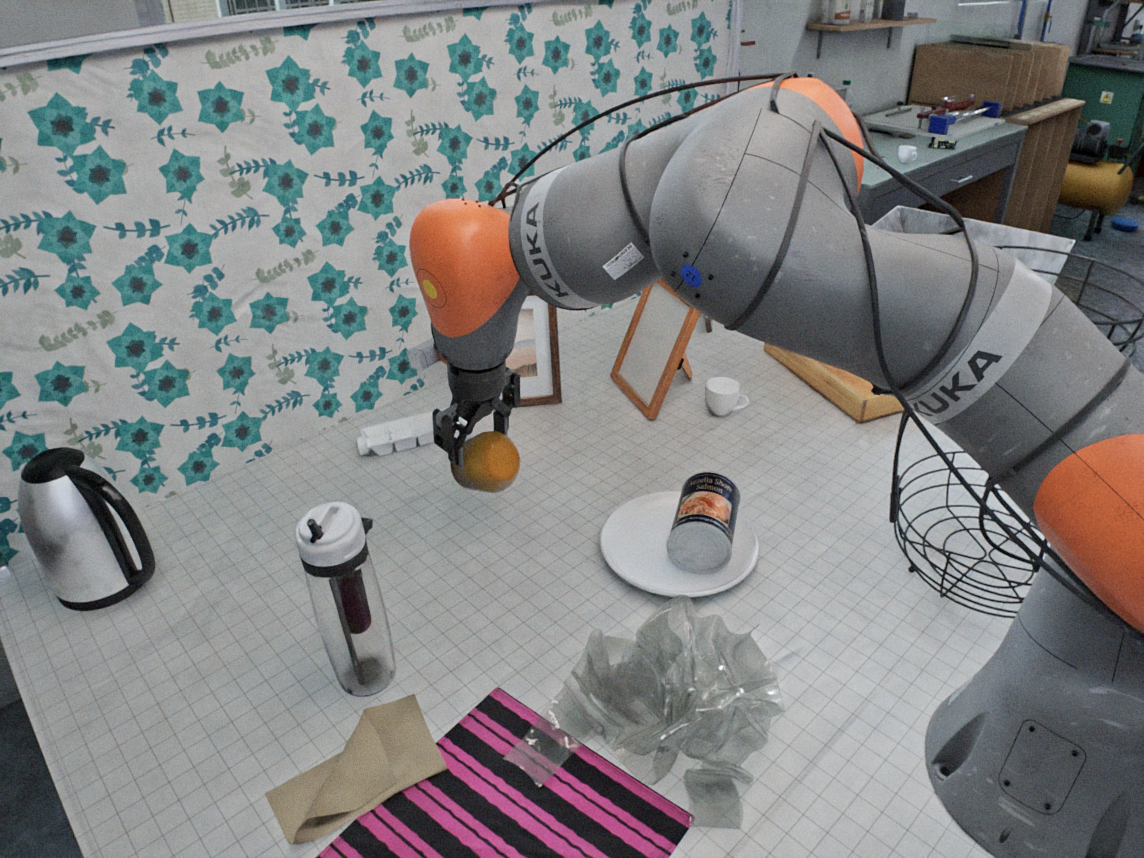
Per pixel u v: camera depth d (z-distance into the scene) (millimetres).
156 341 1094
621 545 1074
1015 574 1018
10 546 1051
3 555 1048
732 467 1242
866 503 1156
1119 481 488
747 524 1089
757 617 968
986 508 541
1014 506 1140
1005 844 685
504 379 990
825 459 1255
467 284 825
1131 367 508
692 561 1020
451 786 778
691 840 725
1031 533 556
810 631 946
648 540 1082
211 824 741
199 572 1054
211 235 1091
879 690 867
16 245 919
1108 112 4701
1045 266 2064
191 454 1200
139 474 1151
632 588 1017
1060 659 637
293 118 1106
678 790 771
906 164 2668
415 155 1272
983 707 717
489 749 815
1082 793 638
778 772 784
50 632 958
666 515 1128
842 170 512
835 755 798
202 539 1114
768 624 958
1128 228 4494
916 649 916
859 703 853
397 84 1199
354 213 1237
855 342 535
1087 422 498
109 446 1102
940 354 522
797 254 505
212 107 1021
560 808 756
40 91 872
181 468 1197
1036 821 665
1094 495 499
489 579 1037
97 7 1353
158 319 1084
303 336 1260
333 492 1206
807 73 2752
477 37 1262
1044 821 660
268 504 1182
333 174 1185
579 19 1391
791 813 745
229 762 802
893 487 1014
